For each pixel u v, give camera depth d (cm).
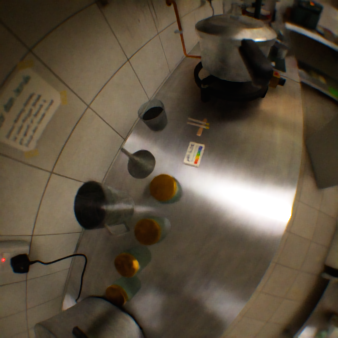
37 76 14.9
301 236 81.5
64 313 19.5
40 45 11.9
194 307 27.7
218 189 36.2
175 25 39.6
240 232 31.6
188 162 38.6
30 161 20.5
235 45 21.3
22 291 18.1
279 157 34.0
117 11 19.5
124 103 40.6
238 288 27.0
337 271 55.0
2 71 8.4
